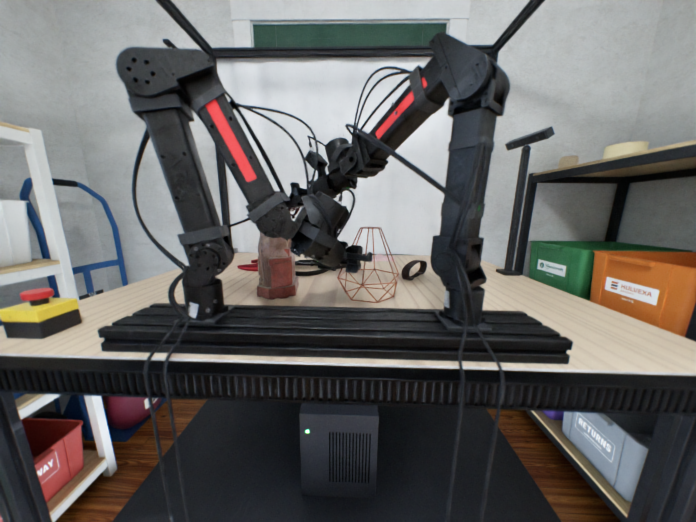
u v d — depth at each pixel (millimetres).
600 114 1301
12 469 481
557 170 1160
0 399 466
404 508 765
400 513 752
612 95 1282
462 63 347
